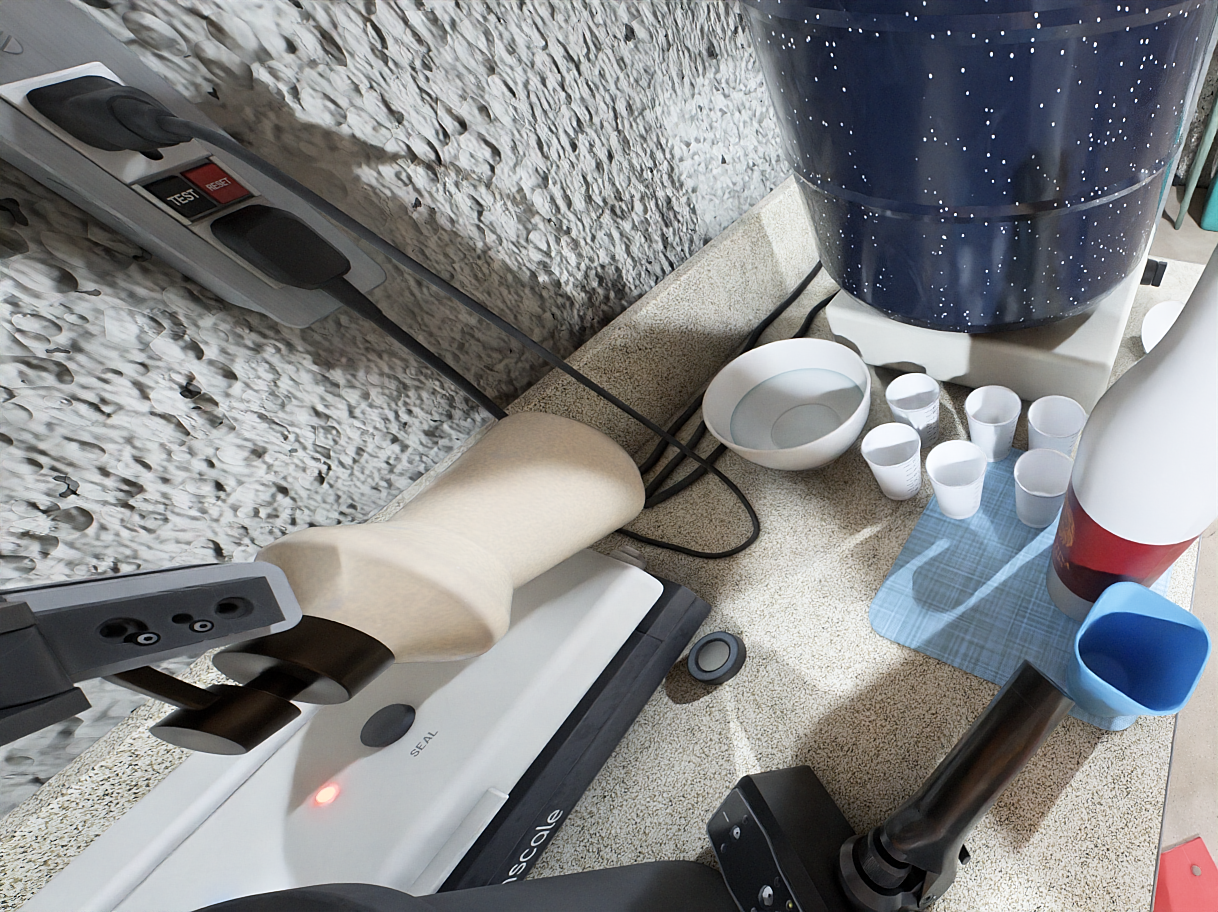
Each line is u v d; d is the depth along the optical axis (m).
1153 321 0.489
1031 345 0.390
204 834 0.203
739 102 0.469
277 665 0.133
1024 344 0.391
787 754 0.296
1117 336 0.394
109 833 0.203
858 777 0.289
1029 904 0.254
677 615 0.309
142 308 0.215
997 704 0.234
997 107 0.242
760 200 0.530
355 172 0.260
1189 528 0.200
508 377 0.357
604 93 0.359
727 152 0.473
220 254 0.205
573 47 0.332
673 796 0.286
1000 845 0.268
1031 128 0.252
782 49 0.257
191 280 0.224
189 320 0.227
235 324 0.239
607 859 0.270
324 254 0.218
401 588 0.151
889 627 0.337
